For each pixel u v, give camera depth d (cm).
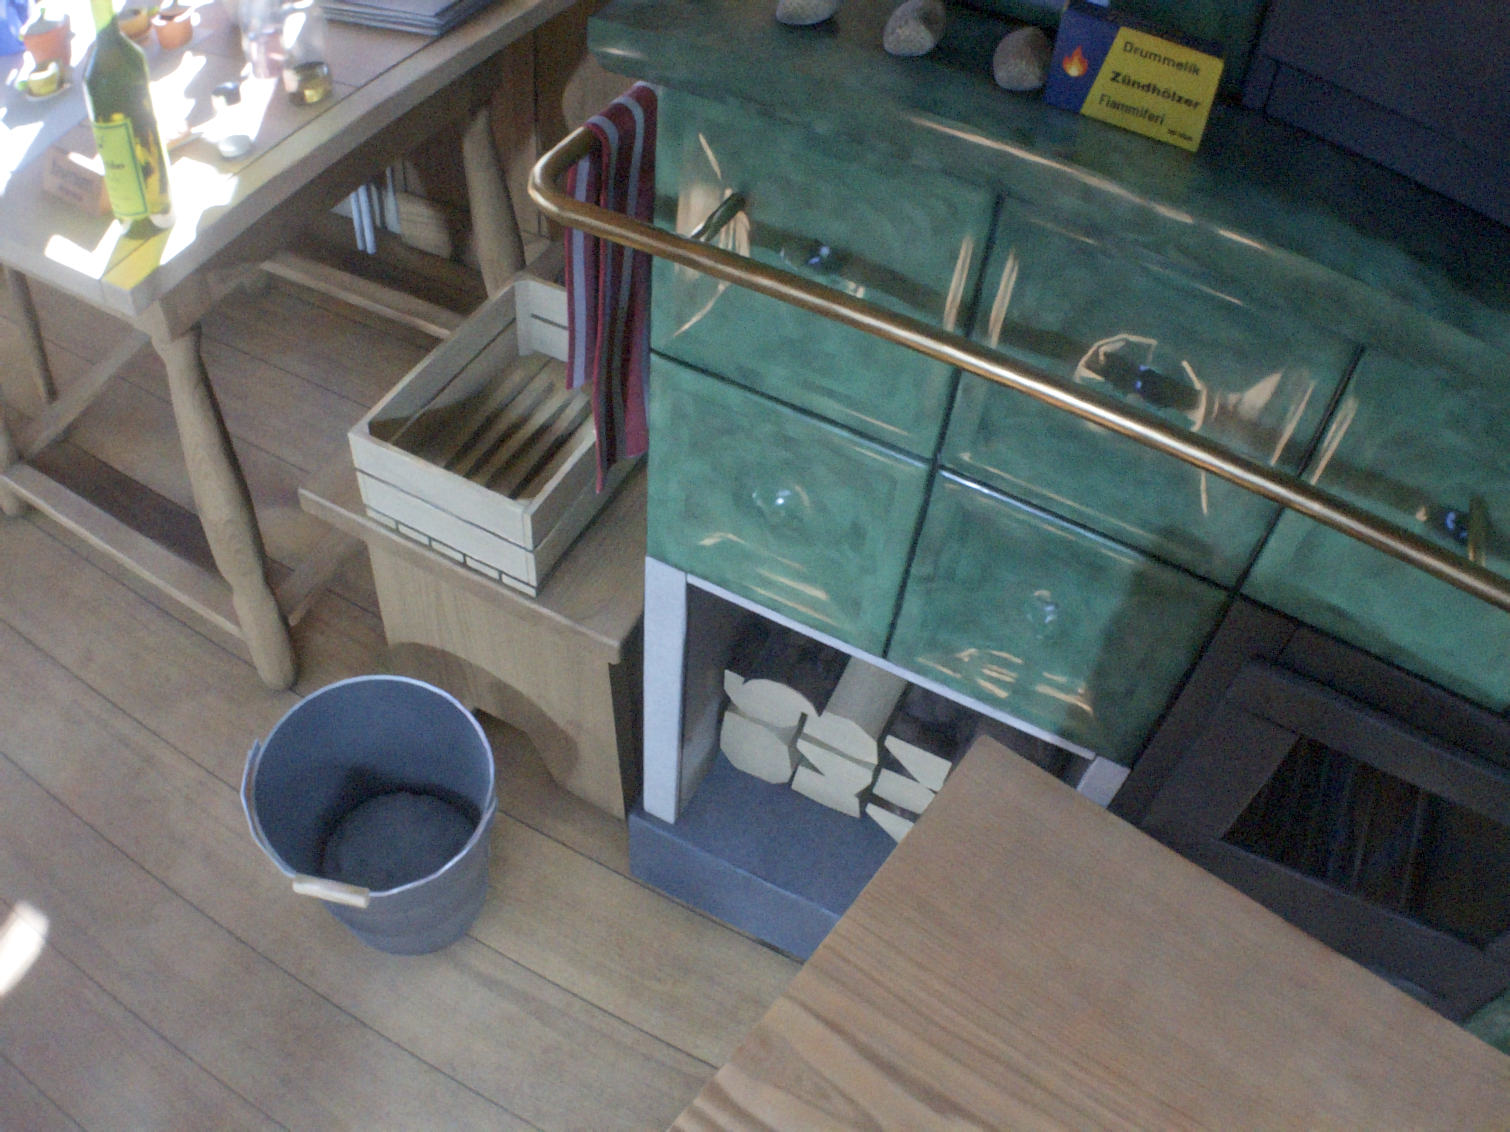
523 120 194.5
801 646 127.4
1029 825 47.2
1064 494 77.9
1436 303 54.4
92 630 165.3
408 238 228.0
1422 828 112.6
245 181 112.0
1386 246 57.3
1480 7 51.7
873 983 42.6
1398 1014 42.1
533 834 152.3
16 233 105.8
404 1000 135.9
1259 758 82.7
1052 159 58.7
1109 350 70.1
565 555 121.7
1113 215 59.4
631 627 118.1
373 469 117.2
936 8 64.1
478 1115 127.7
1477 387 55.4
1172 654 82.9
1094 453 75.7
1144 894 45.5
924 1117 39.4
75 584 170.3
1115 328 68.8
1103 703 90.7
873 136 63.5
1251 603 76.1
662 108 71.3
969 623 92.3
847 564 93.7
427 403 126.0
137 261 102.9
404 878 141.3
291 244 228.2
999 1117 39.4
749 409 85.9
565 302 131.9
